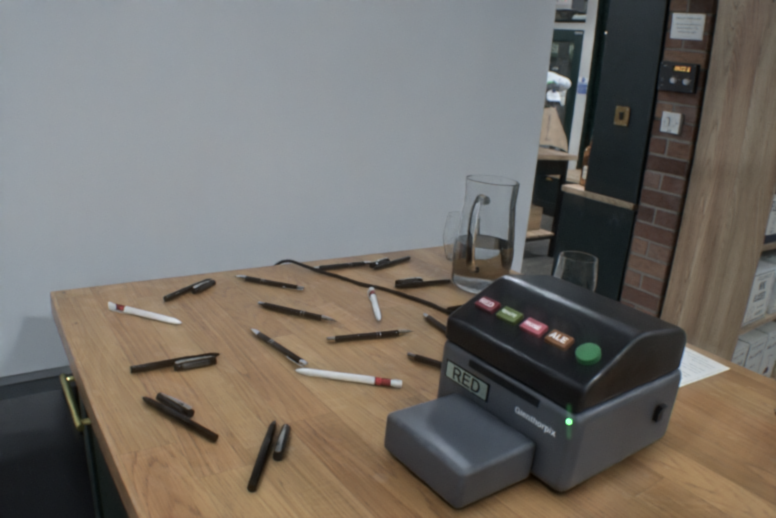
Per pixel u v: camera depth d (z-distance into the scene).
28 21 0.915
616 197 2.708
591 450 0.567
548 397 0.572
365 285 1.119
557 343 0.582
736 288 2.277
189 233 1.204
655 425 0.641
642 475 0.615
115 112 1.049
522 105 1.674
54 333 1.091
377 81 1.367
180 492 0.536
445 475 0.545
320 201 1.370
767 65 2.069
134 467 0.562
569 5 6.557
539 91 1.701
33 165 0.988
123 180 1.094
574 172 6.804
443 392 0.695
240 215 1.262
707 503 0.569
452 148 1.562
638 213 2.617
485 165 1.652
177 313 0.928
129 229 1.127
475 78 1.541
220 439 0.625
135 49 1.036
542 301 0.648
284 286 1.072
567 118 7.132
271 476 0.575
